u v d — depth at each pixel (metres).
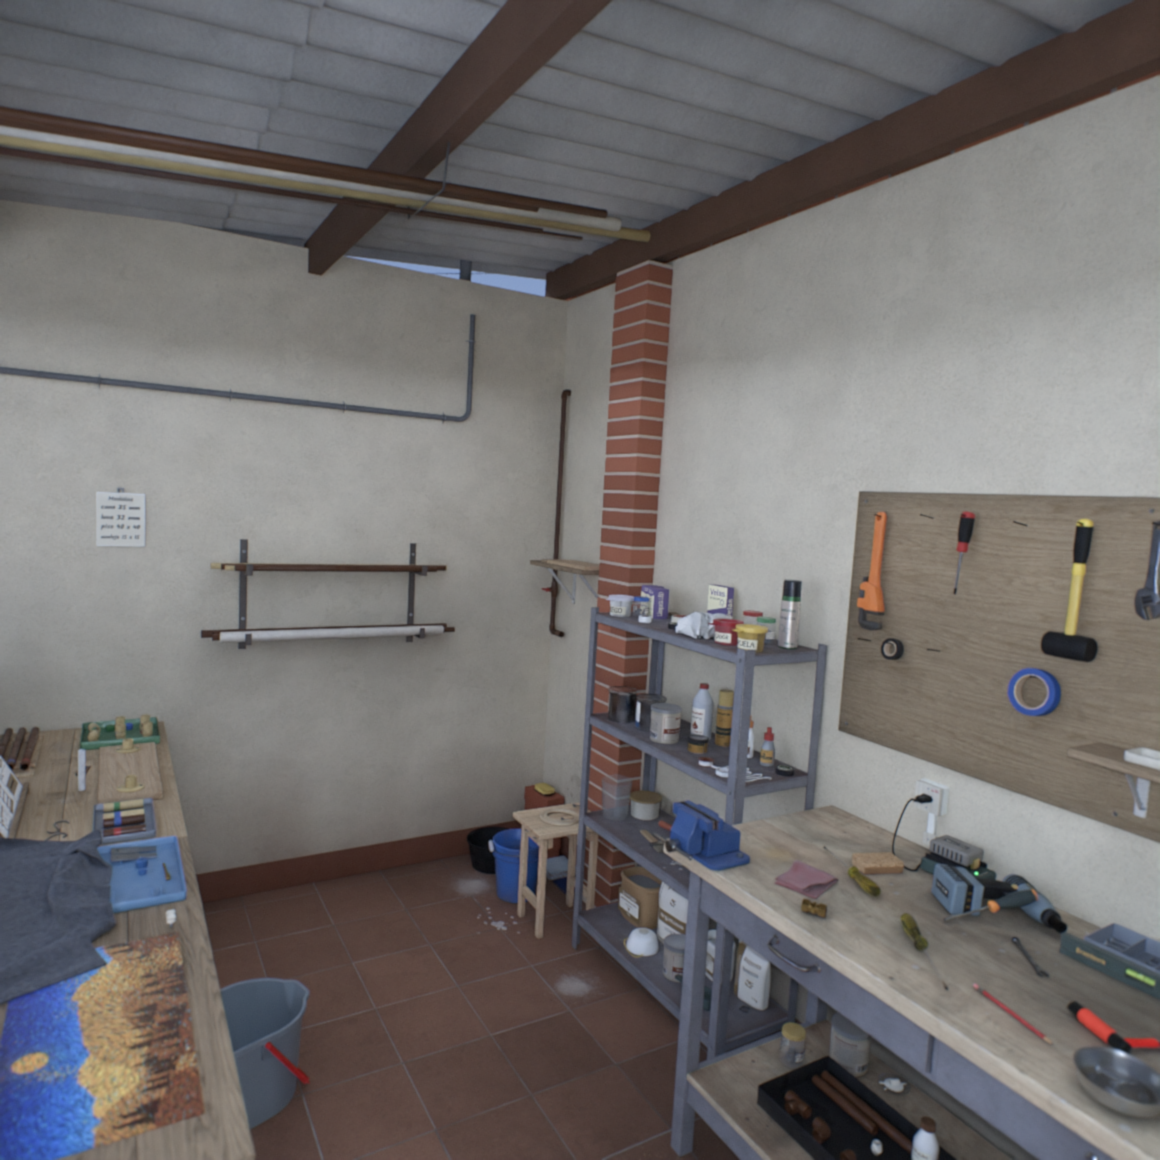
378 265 3.475
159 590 3.184
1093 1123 1.220
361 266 3.440
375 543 3.599
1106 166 1.813
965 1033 1.413
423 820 3.862
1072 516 1.861
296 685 3.492
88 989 1.518
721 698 2.786
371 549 3.593
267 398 3.284
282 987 2.456
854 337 2.428
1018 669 1.971
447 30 1.778
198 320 3.151
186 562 3.222
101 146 1.767
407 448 3.626
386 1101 2.345
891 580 2.293
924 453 2.218
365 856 3.733
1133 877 1.764
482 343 3.752
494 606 3.929
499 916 3.418
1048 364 1.925
